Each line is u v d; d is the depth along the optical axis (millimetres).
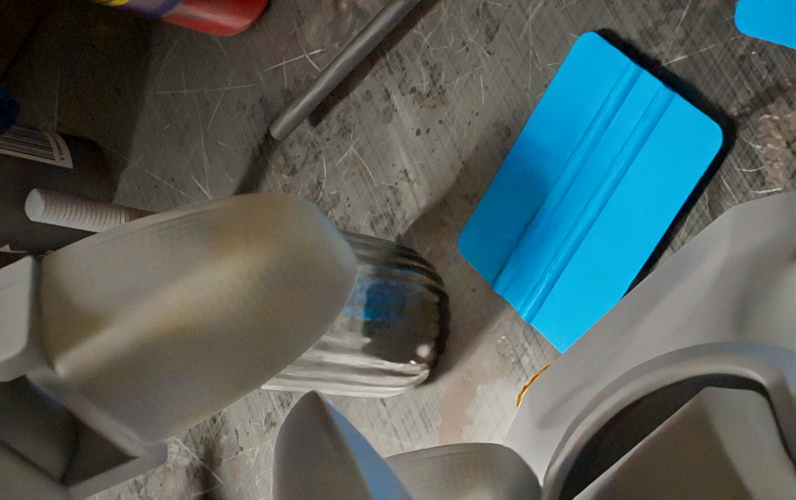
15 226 672
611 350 253
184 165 670
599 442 213
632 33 504
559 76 517
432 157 563
